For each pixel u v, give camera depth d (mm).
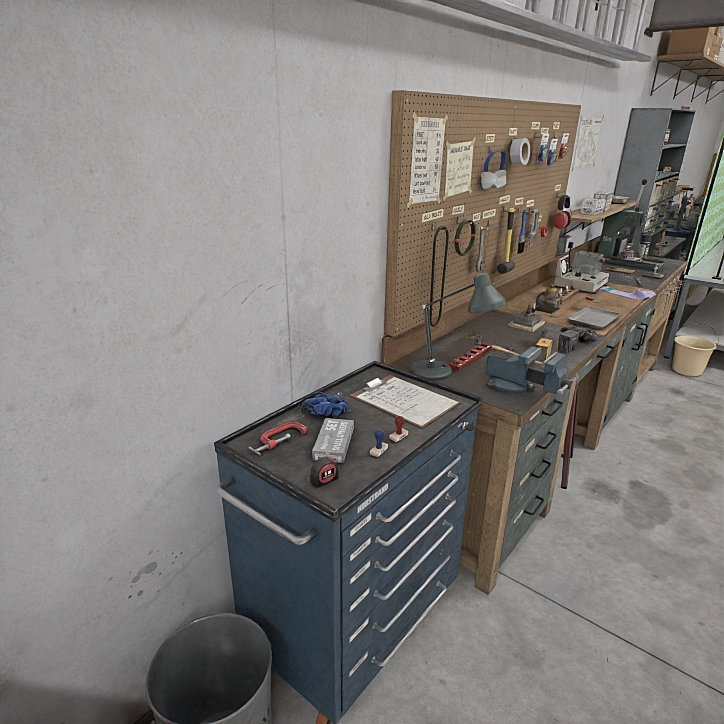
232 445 1557
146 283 1301
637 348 3468
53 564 1315
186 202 1325
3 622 1257
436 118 1967
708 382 4163
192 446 1556
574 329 2497
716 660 2009
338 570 1389
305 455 1516
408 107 1823
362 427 1659
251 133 1419
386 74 1770
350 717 1792
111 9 1080
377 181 1886
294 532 1429
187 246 1361
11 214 1040
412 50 1840
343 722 1777
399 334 2225
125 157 1180
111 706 1590
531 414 1937
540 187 2909
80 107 1083
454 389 1875
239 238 1482
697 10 3572
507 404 1933
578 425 3307
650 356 4271
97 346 1248
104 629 1491
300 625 1574
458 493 1911
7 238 1046
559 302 2898
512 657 2001
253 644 1627
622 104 3780
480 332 2589
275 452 1528
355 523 1383
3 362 1101
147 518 1500
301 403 1738
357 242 1892
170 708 1587
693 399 3901
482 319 2760
